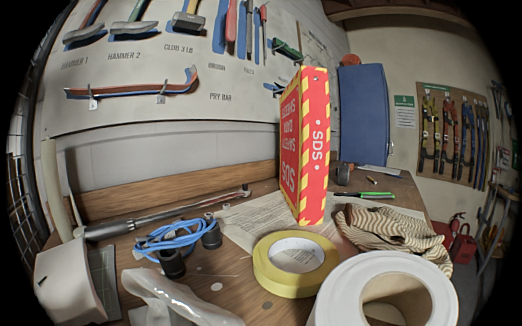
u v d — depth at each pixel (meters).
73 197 0.199
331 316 0.078
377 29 1.095
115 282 0.118
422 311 0.051
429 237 0.159
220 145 0.536
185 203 0.423
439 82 0.779
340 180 0.565
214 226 0.259
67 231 0.137
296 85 0.287
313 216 0.306
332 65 1.060
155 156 0.387
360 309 0.077
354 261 0.133
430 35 0.570
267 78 0.606
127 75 0.262
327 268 0.163
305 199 0.297
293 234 0.243
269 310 0.132
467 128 0.619
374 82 0.953
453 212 0.865
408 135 1.266
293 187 0.354
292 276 0.157
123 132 0.308
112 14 0.130
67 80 0.121
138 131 0.339
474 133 0.526
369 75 0.964
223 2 0.370
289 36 0.658
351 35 1.386
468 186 0.692
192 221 0.273
